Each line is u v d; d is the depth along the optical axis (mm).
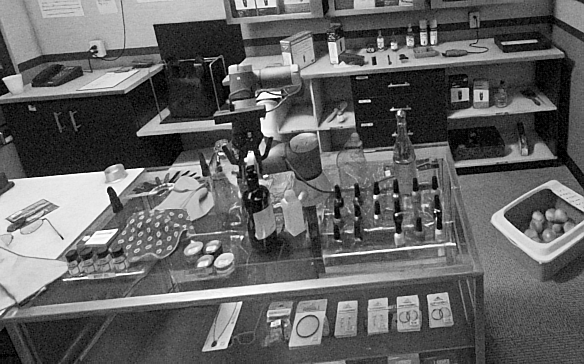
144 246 1138
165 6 2773
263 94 1347
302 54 2567
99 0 2738
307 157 1248
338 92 2999
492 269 2069
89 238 1182
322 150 2731
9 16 2604
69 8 2742
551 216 2326
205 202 1315
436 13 2886
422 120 2634
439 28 2917
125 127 2541
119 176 1478
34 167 2583
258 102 1339
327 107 2922
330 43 2588
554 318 1797
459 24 2917
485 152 2800
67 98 2469
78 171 2607
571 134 2753
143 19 2790
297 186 1277
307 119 2759
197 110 2633
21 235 1232
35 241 1203
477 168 2837
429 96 2590
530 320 1796
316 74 2487
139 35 2819
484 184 2730
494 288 1962
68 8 2742
